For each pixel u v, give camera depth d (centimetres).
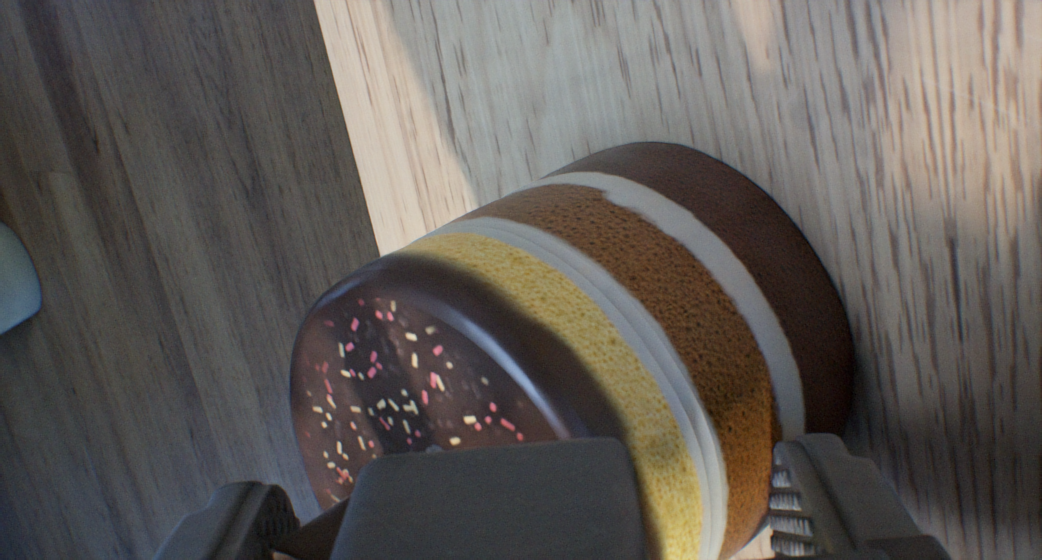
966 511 23.0
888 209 21.6
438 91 28.3
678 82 23.6
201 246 190.4
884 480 18.2
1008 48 19.1
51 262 231.2
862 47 20.7
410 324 19.7
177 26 171.0
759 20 21.9
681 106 23.8
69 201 215.8
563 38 25.1
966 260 21.0
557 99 25.9
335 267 167.7
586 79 25.1
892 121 20.9
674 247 21.1
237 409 203.4
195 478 225.2
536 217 21.2
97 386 239.4
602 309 19.5
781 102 22.2
